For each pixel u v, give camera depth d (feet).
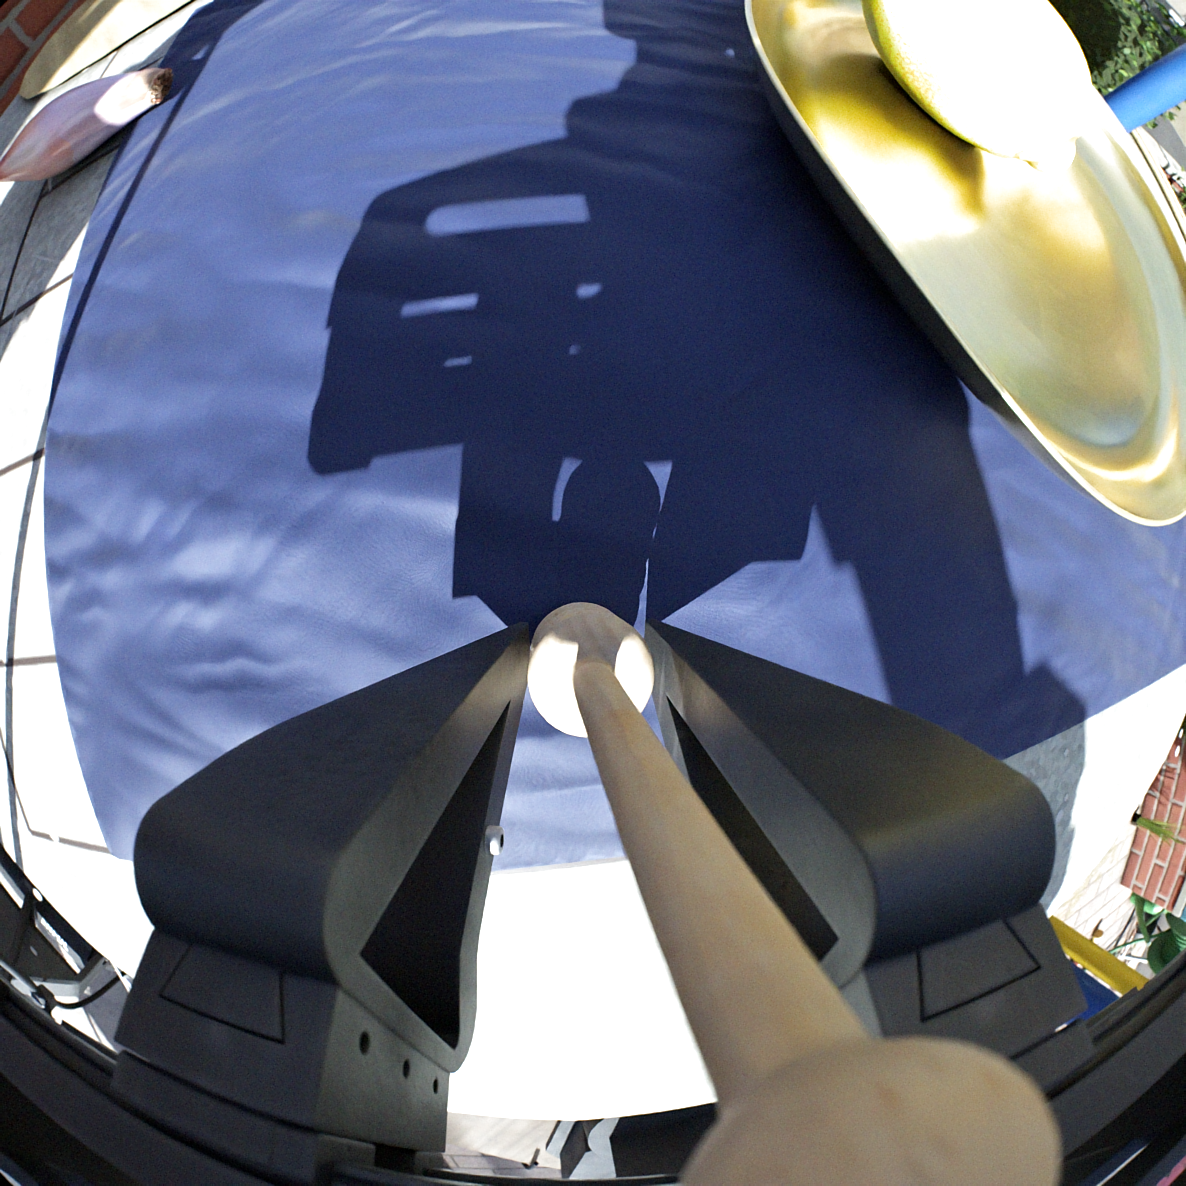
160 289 0.309
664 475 0.367
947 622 0.401
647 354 0.361
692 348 0.365
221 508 0.332
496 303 0.347
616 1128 0.773
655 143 0.352
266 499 0.336
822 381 0.377
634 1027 0.396
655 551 0.369
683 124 0.353
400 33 0.313
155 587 0.327
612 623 0.280
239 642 0.339
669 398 0.365
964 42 0.220
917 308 0.313
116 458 0.315
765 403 0.373
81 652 0.318
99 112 0.211
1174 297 0.399
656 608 0.371
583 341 0.356
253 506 0.335
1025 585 0.412
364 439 0.343
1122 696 0.447
